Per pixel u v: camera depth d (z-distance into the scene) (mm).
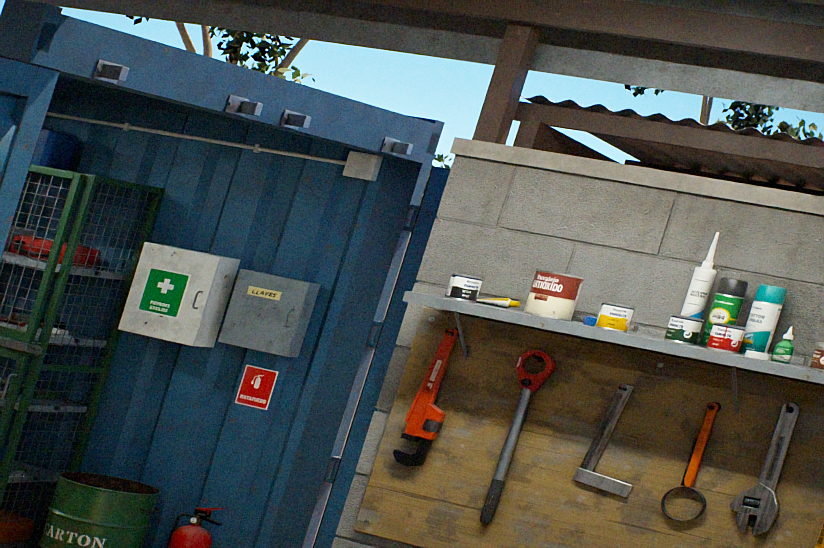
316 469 7820
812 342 4594
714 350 4493
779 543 4549
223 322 8073
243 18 5474
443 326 4953
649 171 4790
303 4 5403
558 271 4868
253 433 7952
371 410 7697
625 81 5004
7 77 5386
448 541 4882
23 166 5552
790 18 4847
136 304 8055
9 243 7916
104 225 8347
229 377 8066
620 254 4809
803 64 4821
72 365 8048
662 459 4687
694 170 5814
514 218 4929
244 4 5478
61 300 8436
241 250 8068
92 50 5846
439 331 4956
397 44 5274
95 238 8358
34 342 7805
